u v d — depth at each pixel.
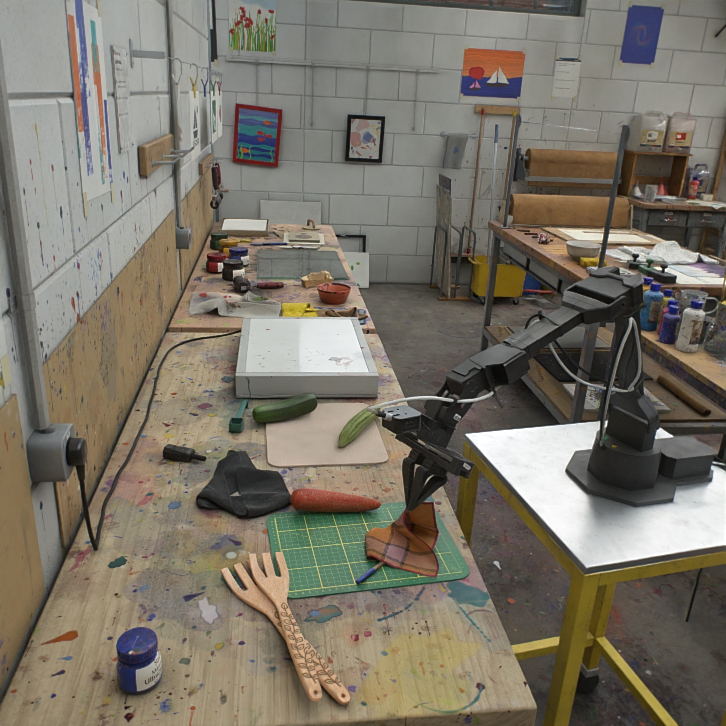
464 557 1.109
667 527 1.219
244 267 2.835
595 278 1.185
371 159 5.601
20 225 0.840
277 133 5.417
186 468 1.323
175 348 1.923
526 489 1.315
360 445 1.436
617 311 1.120
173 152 2.079
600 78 5.626
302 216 5.692
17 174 0.824
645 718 1.863
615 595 2.328
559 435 1.537
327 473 1.332
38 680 0.840
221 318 2.193
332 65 5.323
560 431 1.556
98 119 1.290
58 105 1.064
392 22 5.278
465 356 4.430
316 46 5.273
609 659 1.795
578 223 4.108
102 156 1.321
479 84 5.520
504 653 0.920
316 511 1.194
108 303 1.358
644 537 1.187
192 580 1.024
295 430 1.485
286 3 5.141
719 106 5.828
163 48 2.064
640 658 2.066
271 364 1.681
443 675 0.879
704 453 1.374
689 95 5.763
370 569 1.054
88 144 1.221
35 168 0.954
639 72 5.643
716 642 2.145
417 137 5.613
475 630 0.957
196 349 1.924
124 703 0.815
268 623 0.949
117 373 1.437
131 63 1.587
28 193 0.927
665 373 3.740
